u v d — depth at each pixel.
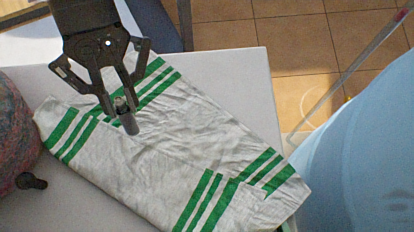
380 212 0.485
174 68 0.633
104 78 0.628
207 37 1.607
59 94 0.622
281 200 0.553
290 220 0.551
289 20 1.625
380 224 0.492
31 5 0.814
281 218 0.530
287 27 1.615
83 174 0.568
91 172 0.567
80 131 0.598
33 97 0.621
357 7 1.639
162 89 0.620
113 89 0.621
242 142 0.588
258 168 0.574
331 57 1.566
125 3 1.376
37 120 0.568
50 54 1.315
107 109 0.507
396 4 1.641
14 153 0.523
